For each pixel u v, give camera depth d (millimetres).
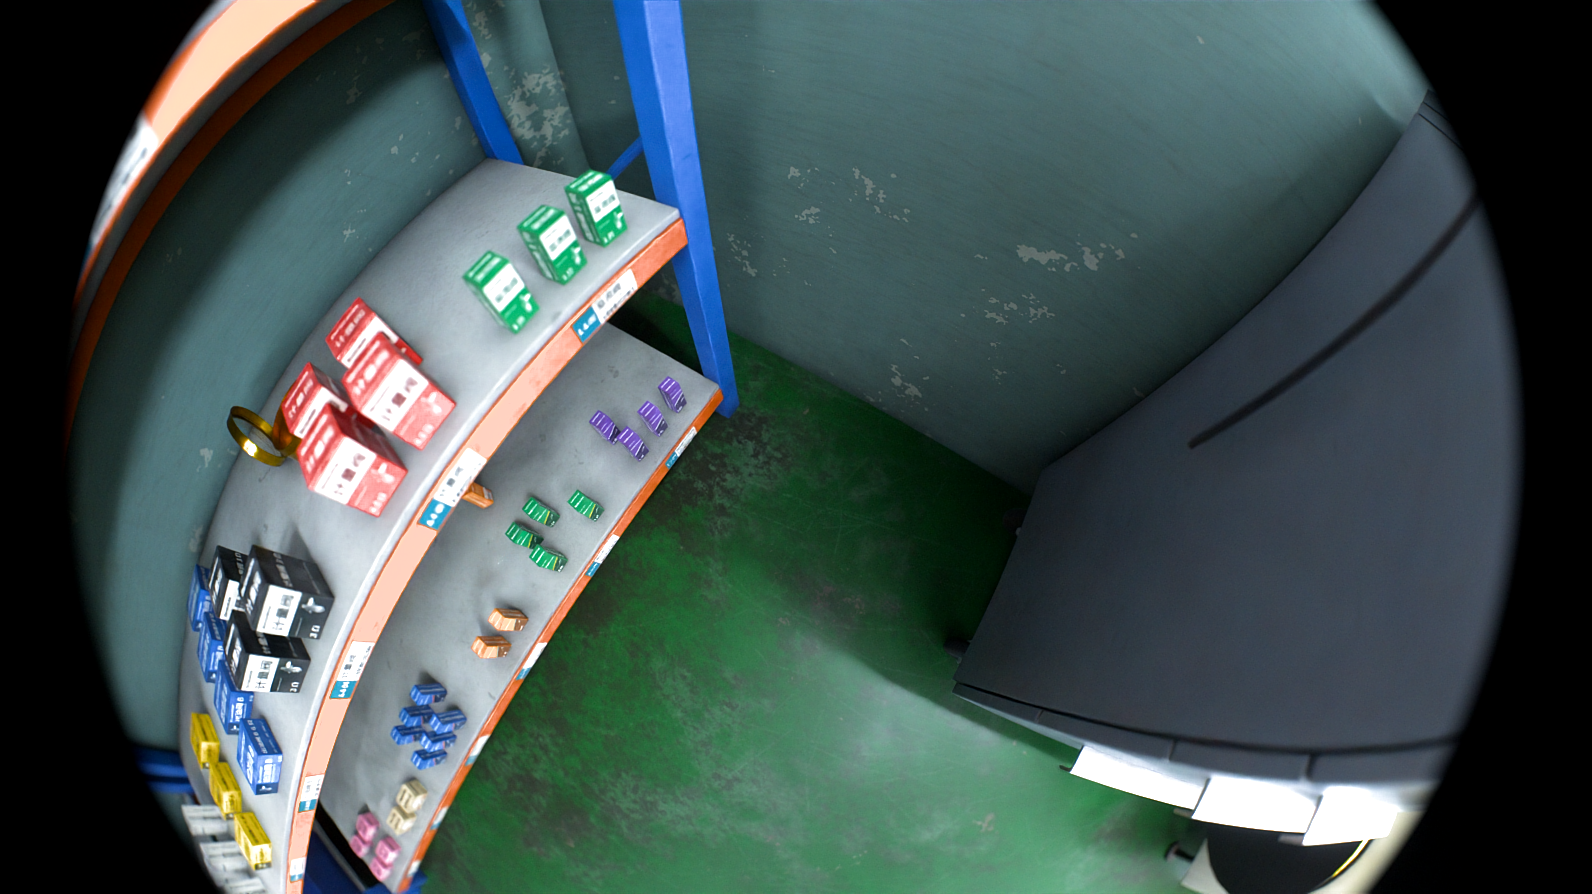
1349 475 112
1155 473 360
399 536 271
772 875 529
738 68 397
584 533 644
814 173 495
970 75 290
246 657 124
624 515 672
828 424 887
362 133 280
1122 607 310
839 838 566
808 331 812
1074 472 569
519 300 322
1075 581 417
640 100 294
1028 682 384
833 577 766
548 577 612
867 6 270
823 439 874
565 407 732
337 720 211
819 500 824
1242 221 221
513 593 597
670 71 271
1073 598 401
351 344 242
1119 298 390
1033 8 199
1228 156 189
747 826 574
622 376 760
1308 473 152
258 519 245
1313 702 79
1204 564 232
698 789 600
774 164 513
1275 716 100
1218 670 165
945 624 733
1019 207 384
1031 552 575
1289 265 207
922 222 476
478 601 585
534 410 728
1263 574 166
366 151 303
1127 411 482
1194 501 278
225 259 171
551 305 353
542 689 653
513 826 520
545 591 603
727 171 563
